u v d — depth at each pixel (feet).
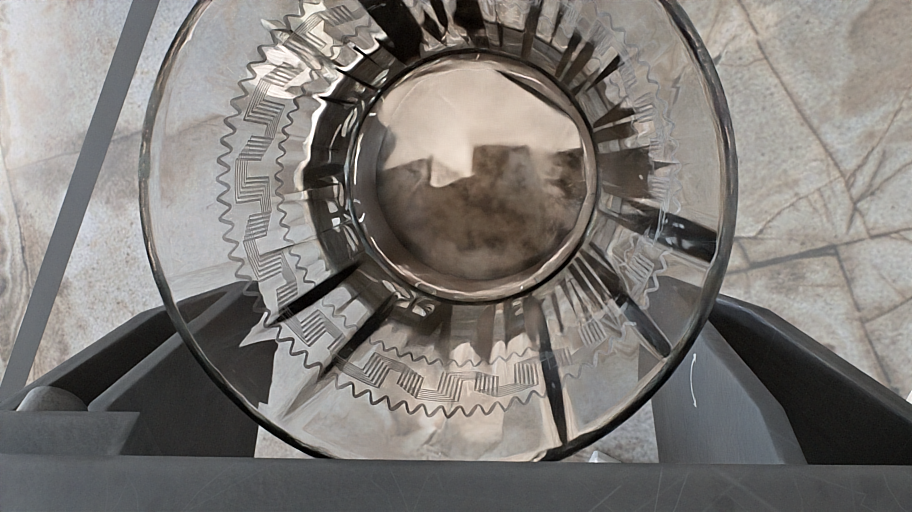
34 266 1.534
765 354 0.275
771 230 1.216
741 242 1.227
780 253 1.216
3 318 1.561
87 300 1.512
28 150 1.515
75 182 1.496
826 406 0.257
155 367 0.239
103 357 0.280
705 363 0.245
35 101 1.502
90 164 1.485
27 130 1.512
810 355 0.255
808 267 1.208
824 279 1.204
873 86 1.166
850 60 1.170
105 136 1.472
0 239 1.547
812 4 1.176
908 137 1.161
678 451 0.282
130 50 1.445
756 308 0.276
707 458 0.243
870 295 1.191
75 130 1.487
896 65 1.156
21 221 1.532
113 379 0.287
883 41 1.158
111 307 1.501
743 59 1.204
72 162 1.494
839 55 1.173
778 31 1.190
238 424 0.313
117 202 1.479
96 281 1.504
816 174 1.194
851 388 0.244
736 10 1.201
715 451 0.234
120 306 1.496
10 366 1.566
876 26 1.158
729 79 1.211
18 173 1.525
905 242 1.173
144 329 0.292
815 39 1.179
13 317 1.556
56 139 1.498
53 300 1.530
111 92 1.462
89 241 1.500
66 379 0.269
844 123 1.179
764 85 1.201
